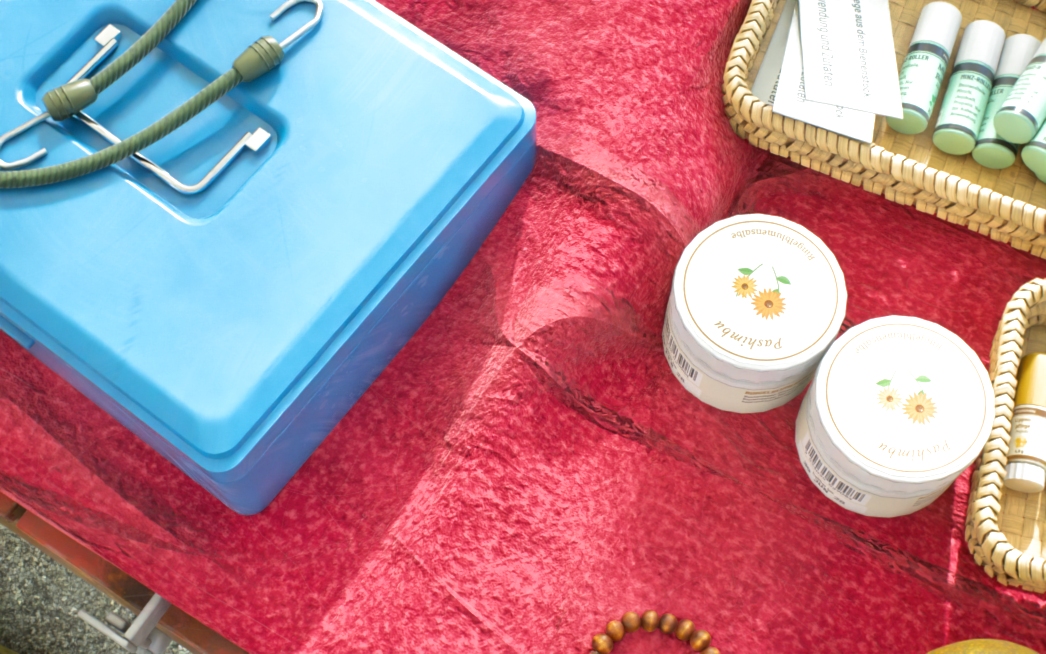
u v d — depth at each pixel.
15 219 0.696
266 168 0.706
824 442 0.687
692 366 0.721
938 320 0.769
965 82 0.777
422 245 0.700
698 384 0.733
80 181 0.704
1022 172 0.786
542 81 0.778
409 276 0.704
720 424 0.748
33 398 0.757
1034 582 0.689
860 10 0.802
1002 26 0.819
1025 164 0.788
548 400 0.726
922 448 0.673
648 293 0.739
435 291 0.750
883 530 0.726
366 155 0.708
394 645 0.701
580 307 0.721
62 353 0.681
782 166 0.804
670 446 0.744
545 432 0.729
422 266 0.711
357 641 0.703
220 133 0.722
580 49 0.774
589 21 0.779
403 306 0.722
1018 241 0.761
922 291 0.775
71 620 1.517
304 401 0.684
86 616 0.750
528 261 0.749
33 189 0.702
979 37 0.788
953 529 0.726
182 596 0.716
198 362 0.667
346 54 0.730
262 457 0.681
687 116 0.752
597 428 0.742
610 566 0.720
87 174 0.705
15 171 0.699
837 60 0.773
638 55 0.759
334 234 0.692
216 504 0.733
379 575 0.714
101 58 0.735
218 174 0.710
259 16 0.739
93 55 0.740
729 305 0.700
